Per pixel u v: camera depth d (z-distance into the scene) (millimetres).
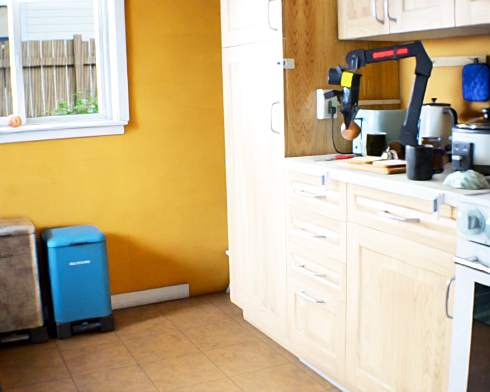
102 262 3127
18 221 3050
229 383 2596
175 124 3516
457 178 1779
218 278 3780
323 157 2584
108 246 3461
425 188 1791
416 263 1914
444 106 2309
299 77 2580
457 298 1681
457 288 1678
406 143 2228
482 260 1583
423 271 1899
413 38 2570
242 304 3158
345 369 2344
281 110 2585
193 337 3099
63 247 3029
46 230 3222
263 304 2951
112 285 3505
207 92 3567
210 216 3695
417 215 1894
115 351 2945
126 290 3545
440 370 1862
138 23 3335
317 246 2442
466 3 1943
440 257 1812
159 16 3378
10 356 2887
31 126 3246
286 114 2583
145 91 3413
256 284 2985
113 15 3267
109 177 3404
